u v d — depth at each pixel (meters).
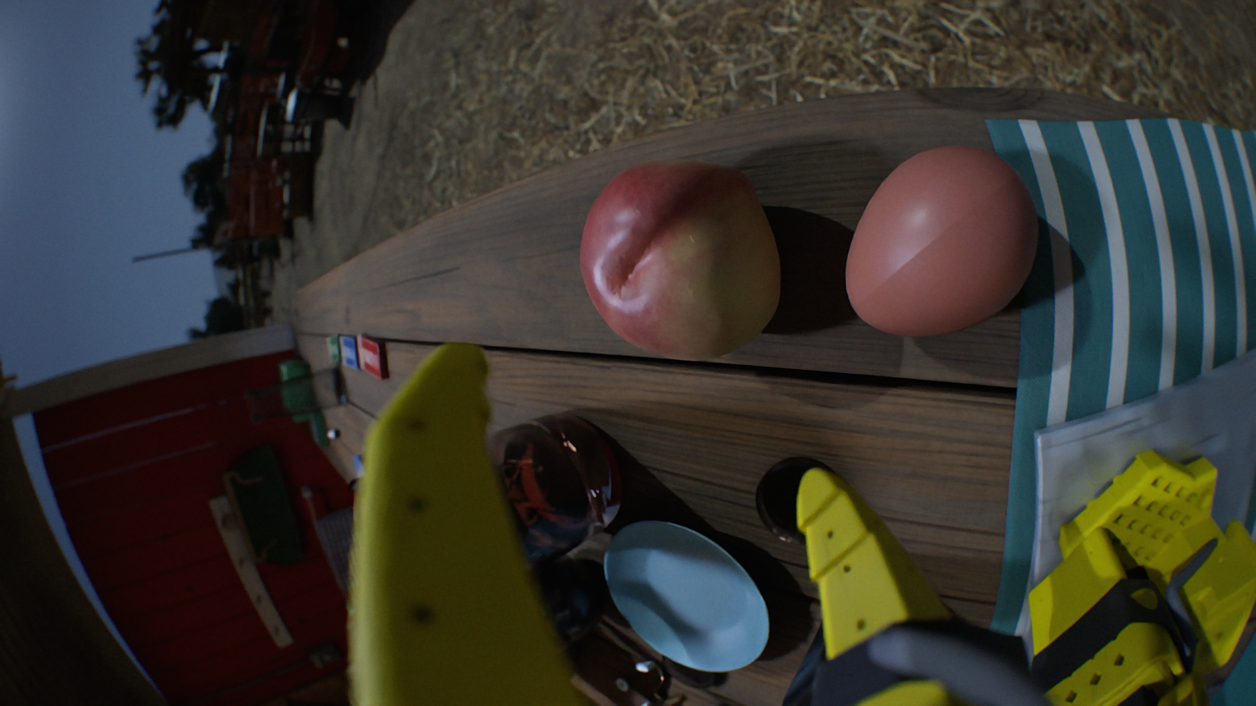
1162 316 0.066
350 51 2.623
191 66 14.244
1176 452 0.058
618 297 0.152
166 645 0.665
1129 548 0.066
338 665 1.283
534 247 0.282
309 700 1.102
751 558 0.216
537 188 0.270
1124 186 0.069
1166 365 0.066
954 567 0.143
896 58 0.702
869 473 0.169
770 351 0.191
